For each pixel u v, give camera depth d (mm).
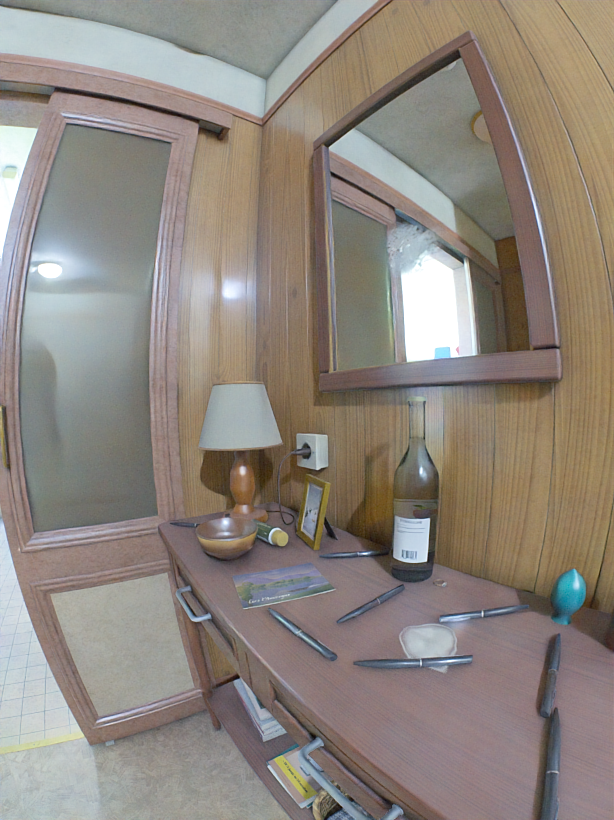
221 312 966
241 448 709
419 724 215
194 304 909
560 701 198
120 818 409
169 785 557
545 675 237
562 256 346
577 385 357
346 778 232
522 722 189
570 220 324
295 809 433
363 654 326
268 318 977
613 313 305
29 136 899
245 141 948
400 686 268
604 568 322
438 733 201
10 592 1359
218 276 949
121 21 517
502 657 283
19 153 975
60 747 570
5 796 326
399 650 327
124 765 586
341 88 631
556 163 314
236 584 494
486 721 202
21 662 878
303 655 328
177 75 733
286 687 278
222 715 718
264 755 589
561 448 381
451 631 349
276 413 967
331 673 297
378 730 215
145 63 649
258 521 727
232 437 714
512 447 442
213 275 938
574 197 309
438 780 154
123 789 503
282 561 586
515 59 293
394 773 167
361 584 494
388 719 226
